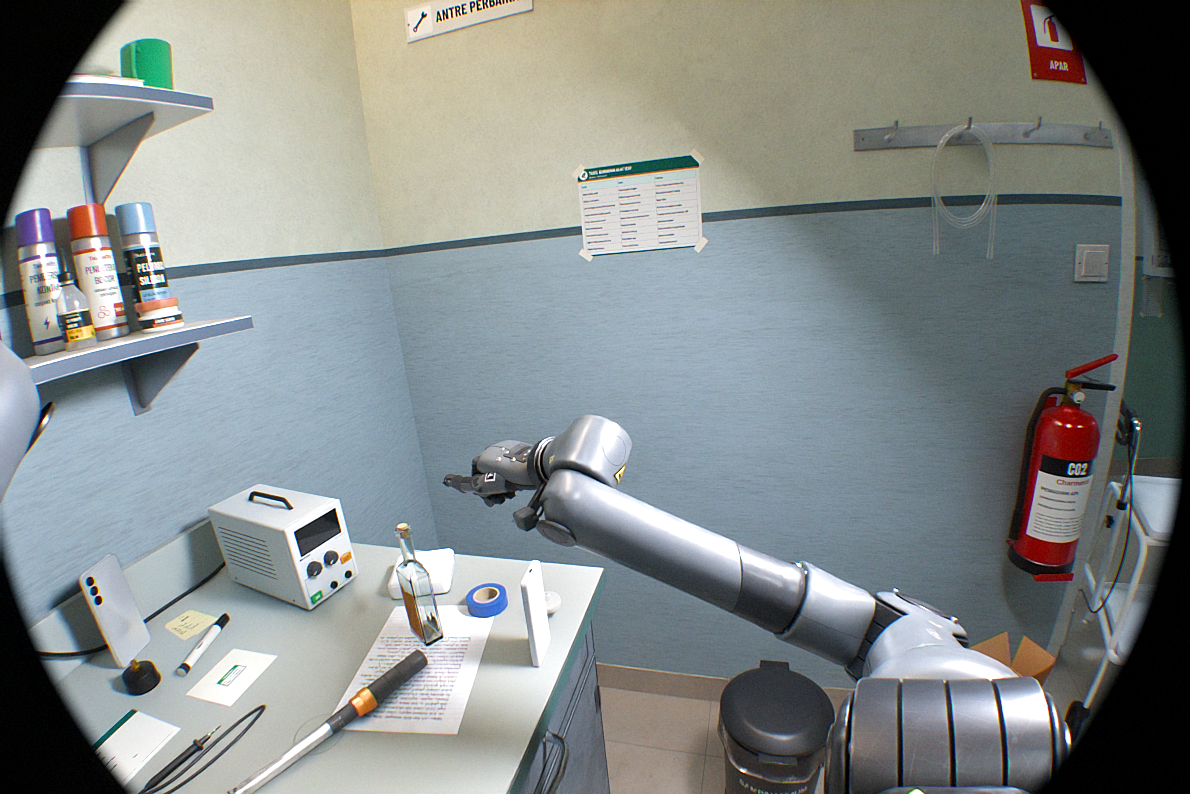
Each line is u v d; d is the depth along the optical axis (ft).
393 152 4.581
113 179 2.334
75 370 1.797
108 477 2.541
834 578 1.556
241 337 3.410
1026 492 3.579
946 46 3.214
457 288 4.786
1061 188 3.241
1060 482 3.316
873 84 3.431
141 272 2.486
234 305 3.353
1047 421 3.376
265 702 2.046
